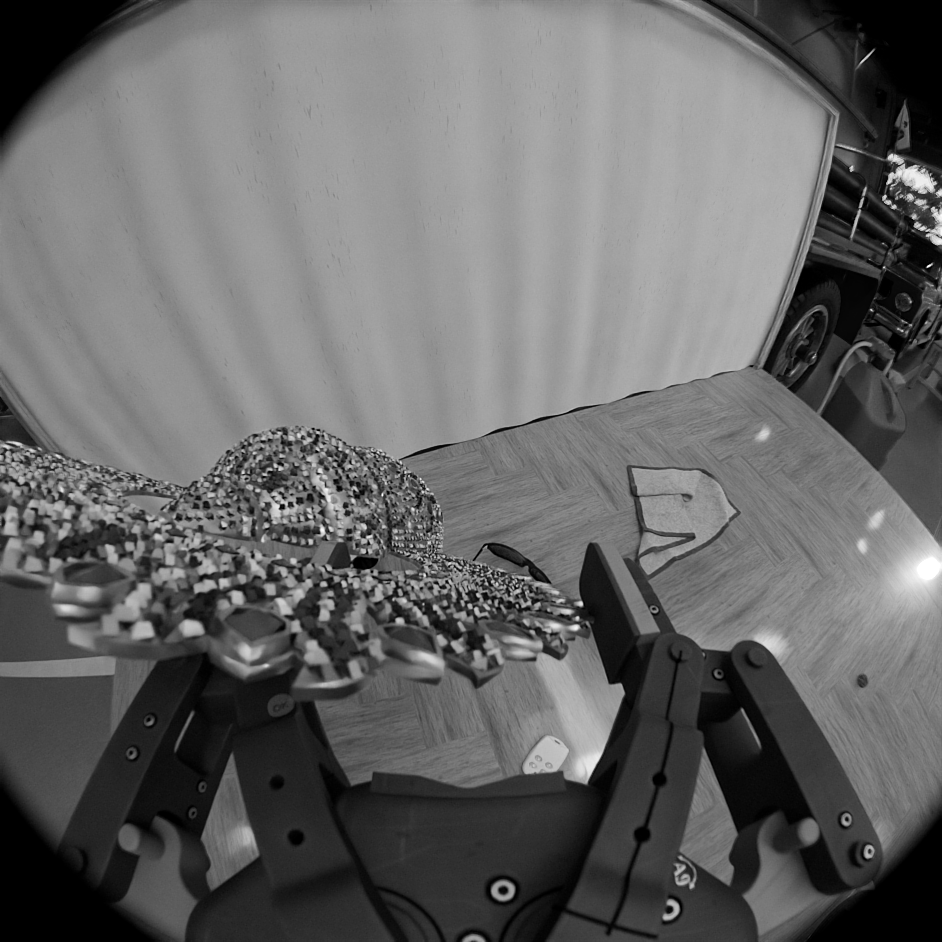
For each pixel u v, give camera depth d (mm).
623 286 601
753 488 616
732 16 1404
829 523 532
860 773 207
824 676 339
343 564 95
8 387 247
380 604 61
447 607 71
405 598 68
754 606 450
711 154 424
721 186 483
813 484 607
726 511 565
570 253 526
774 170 465
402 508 199
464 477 680
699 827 245
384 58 243
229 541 587
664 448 709
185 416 475
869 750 225
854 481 597
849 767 223
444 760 350
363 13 188
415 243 442
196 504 75
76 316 278
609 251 544
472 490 657
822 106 317
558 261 534
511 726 379
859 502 554
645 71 303
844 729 268
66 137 120
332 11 175
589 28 247
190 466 536
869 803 163
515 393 711
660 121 372
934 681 236
